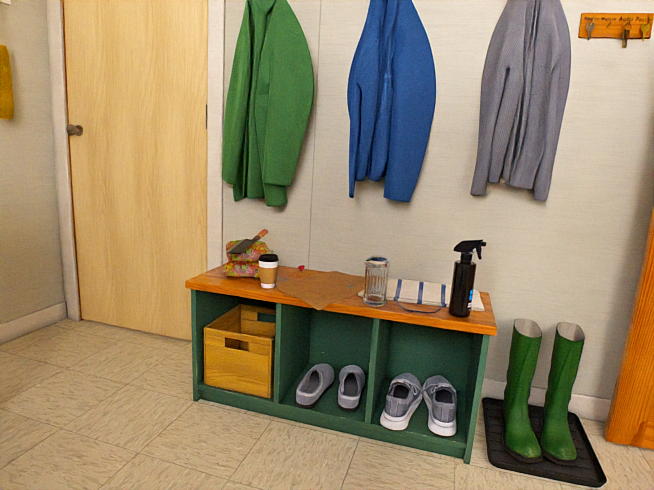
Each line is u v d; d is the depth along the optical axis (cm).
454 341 156.4
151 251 198.6
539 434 141.8
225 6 166.4
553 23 128.0
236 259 147.9
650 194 137.5
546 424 139.8
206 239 188.9
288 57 153.5
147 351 191.4
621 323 147.2
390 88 147.2
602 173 140.5
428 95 148.6
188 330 201.0
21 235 192.8
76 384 160.9
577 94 138.2
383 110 147.1
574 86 138.1
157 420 142.9
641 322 131.6
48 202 204.6
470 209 154.8
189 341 204.2
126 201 197.4
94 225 205.5
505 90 131.8
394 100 146.7
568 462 127.7
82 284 214.9
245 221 181.5
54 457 121.9
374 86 141.7
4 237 185.0
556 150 143.0
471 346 155.0
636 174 137.6
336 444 136.4
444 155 153.9
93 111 193.6
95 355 184.5
